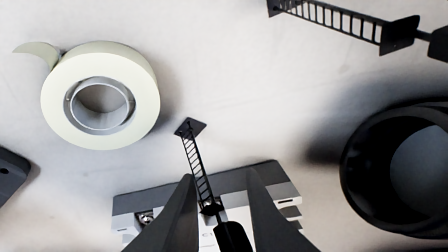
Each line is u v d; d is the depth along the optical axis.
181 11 0.115
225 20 0.116
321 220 0.201
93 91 0.145
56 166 0.188
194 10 0.114
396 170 0.134
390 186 0.137
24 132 0.169
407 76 0.124
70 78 0.120
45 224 0.241
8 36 0.129
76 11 0.119
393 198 0.133
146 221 0.179
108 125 0.140
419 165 0.124
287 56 0.123
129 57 0.114
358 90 0.131
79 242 0.257
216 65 0.129
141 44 0.126
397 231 0.115
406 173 0.130
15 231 0.255
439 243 0.206
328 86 0.131
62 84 0.123
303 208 0.194
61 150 0.177
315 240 0.219
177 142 0.163
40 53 0.118
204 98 0.142
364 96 0.133
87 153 0.177
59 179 0.197
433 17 0.108
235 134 0.155
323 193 0.181
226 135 0.156
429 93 0.129
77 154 0.178
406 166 0.130
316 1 0.082
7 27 0.126
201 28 0.119
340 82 0.129
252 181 0.093
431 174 0.119
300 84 0.132
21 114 0.160
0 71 0.142
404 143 0.131
